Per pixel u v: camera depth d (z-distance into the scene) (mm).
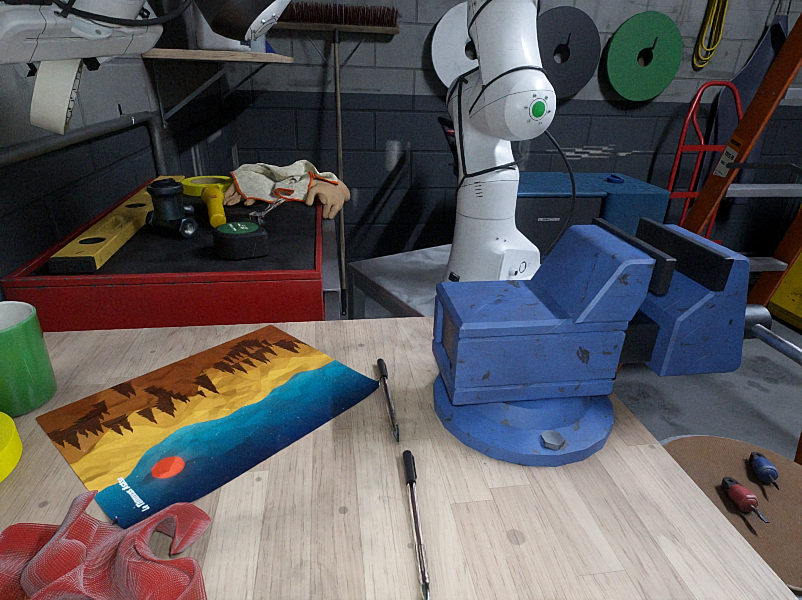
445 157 2771
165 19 520
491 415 486
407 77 2566
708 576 365
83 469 438
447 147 2749
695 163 3019
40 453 454
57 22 544
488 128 823
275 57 1365
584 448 464
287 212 1058
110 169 1048
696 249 461
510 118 766
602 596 348
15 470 435
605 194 2274
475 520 403
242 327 682
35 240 770
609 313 446
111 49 640
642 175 2999
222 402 530
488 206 890
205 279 719
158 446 467
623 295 440
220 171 2152
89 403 521
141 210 950
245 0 543
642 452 483
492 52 776
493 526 398
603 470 459
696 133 2803
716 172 1650
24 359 485
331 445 477
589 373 478
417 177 2794
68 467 440
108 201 1033
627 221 2353
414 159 2749
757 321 526
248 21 561
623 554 379
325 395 547
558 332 452
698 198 1726
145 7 629
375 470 449
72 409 511
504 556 374
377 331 685
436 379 558
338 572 358
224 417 508
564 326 450
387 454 468
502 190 881
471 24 794
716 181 1650
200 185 1152
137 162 1201
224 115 2284
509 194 892
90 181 957
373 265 1064
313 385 564
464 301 478
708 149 2769
